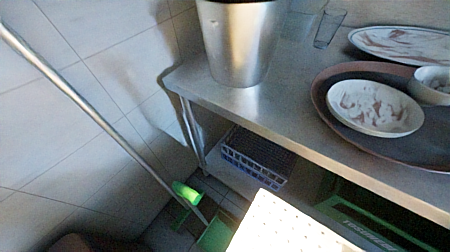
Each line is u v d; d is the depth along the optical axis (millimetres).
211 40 403
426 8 569
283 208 354
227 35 367
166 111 722
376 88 430
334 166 356
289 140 385
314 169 1037
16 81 340
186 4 565
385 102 410
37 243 530
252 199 947
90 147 516
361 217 839
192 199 361
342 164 341
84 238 549
